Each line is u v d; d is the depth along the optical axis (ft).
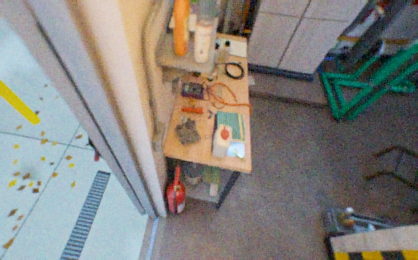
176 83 3.642
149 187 3.969
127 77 1.701
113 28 1.364
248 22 8.246
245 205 6.268
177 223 5.855
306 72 8.865
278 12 7.214
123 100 1.956
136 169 3.077
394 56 8.615
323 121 8.338
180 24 2.012
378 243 4.443
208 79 4.758
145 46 1.690
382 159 7.523
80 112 2.118
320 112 8.599
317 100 8.501
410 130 8.315
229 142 3.245
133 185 3.831
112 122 2.110
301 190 6.659
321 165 7.218
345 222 5.569
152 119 2.523
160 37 2.314
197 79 4.809
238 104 4.395
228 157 3.729
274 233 5.888
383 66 8.972
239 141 3.921
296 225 6.054
